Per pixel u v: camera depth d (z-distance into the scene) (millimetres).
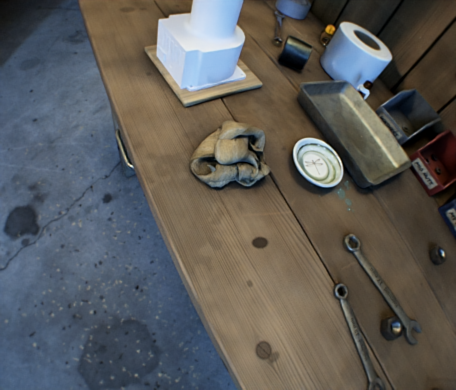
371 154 494
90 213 1124
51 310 896
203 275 305
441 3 465
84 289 973
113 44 453
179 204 339
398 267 389
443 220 479
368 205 431
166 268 1111
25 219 1020
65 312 910
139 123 381
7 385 713
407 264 397
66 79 1437
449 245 451
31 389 738
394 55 626
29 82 1354
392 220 433
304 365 283
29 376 758
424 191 502
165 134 384
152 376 895
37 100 1313
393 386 295
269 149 426
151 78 433
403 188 483
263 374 268
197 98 423
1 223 976
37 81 1373
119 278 1036
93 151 1269
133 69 433
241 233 344
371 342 317
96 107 1399
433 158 561
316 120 479
